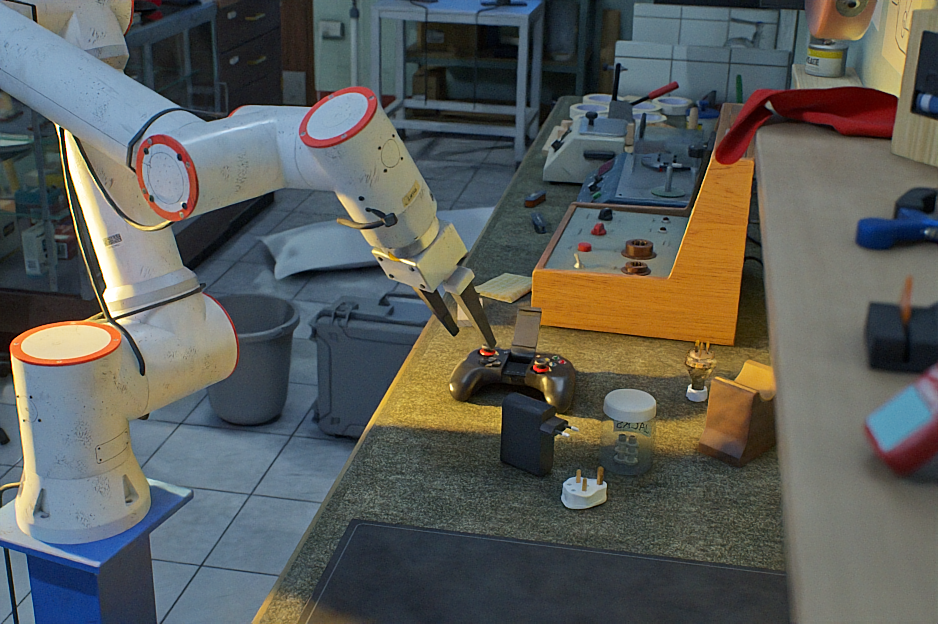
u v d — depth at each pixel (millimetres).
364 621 1173
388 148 1132
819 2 1104
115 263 1424
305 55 6536
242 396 3165
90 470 1362
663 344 1811
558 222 2336
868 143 905
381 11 5399
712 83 3303
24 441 1365
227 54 4328
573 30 6032
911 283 550
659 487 1427
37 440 1345
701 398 1635
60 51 1198
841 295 615
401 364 3054
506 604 1204
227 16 4296
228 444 3162
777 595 1229
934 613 370
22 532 1388
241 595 2561
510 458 1457
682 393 1660
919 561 396
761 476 1456
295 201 5108
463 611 1192
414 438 1523
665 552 1302
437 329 1844
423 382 1672
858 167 842
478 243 2213
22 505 1384
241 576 2624
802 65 1947
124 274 1425
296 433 3226
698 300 1777
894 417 450
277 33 4814
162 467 3044
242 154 1127
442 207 5081
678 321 1796
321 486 2978
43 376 1311
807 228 714
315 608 1190
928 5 1340
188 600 2541
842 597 377
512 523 1347
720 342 1793
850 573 389
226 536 2765
